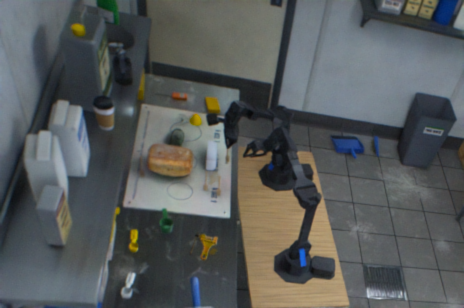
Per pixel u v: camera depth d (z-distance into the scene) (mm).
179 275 2064
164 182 2304
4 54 1411
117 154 1724
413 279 3634
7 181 1485
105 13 2069
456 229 4064
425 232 3945
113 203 1605
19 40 1512
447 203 4216
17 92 1518
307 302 2352
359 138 4389
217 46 3665
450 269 3792
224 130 2223
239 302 3134
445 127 4026
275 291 2339
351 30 3669
